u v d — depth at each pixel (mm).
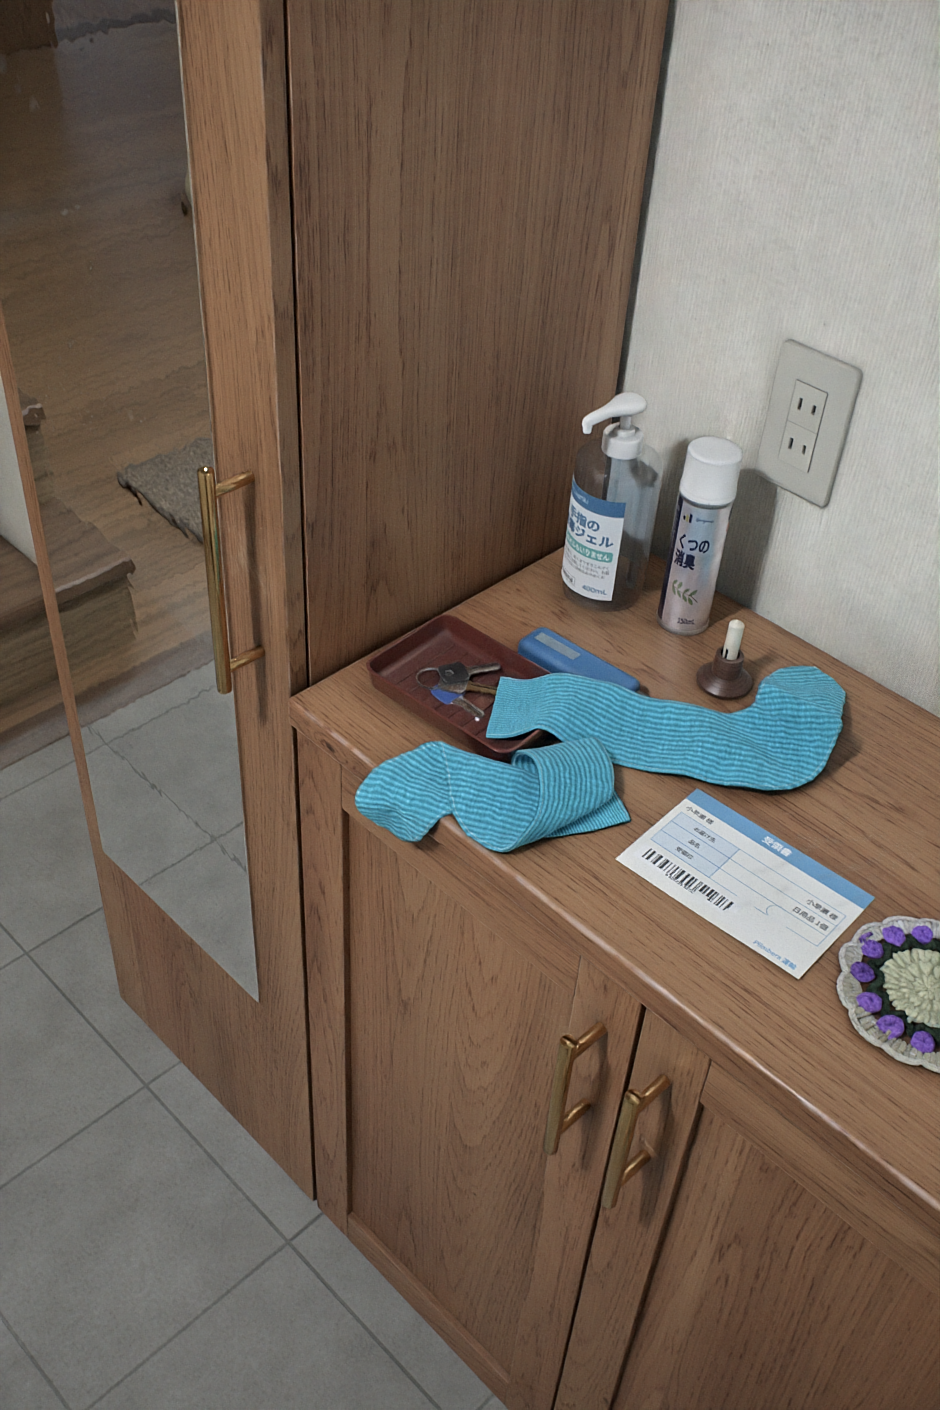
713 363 1110
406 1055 1243
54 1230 1669
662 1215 1017
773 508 1132
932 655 1082
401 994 1194
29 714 2362
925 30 870
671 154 1050
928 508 1025
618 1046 956
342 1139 1437
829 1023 861
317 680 1092
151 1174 1731
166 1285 1625
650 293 1125
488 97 902
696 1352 1092
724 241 1050
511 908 979
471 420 1063
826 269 997
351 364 938
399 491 1045
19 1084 1818
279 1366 1561
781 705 1021
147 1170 1735
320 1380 1552
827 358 1025
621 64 978
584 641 1140
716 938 908
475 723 1050
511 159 947
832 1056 843
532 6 889
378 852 1106
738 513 1162
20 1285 1616
